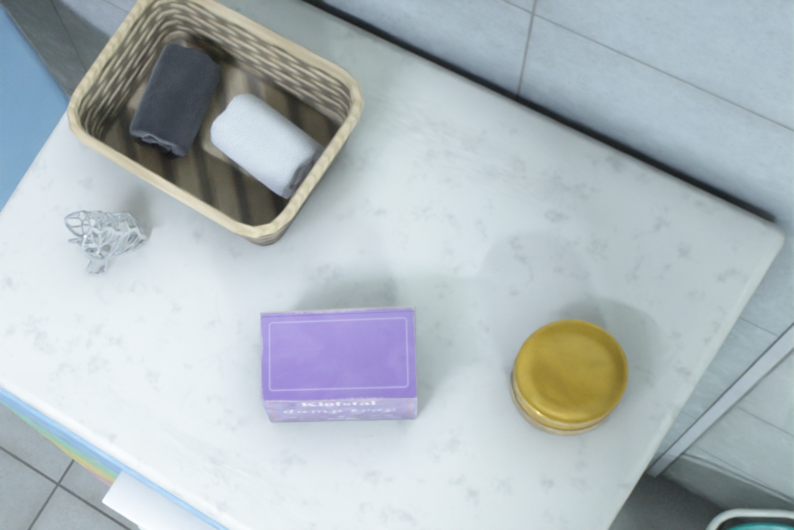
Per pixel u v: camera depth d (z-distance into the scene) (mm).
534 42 1107
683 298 1123
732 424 1696
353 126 1145
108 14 1637
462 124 1196
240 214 1222
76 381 1231
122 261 1244
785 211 1119
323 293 1194
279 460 1174
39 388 1238
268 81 1237
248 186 1225
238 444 1185
